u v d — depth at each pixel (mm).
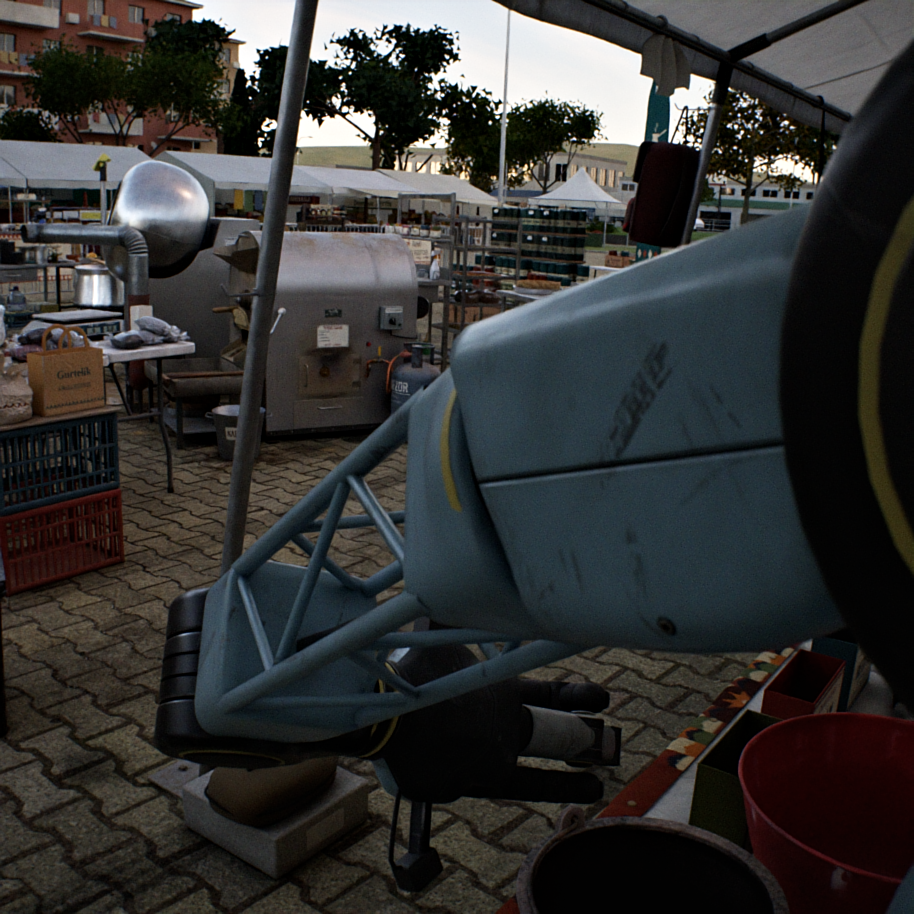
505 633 270
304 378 5737
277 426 5732
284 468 5216
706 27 2943
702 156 3322
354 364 5871
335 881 1995
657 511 183
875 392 126
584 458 199
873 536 129
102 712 2625
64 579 3551
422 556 254
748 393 162
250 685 371
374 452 312
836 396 132
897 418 122
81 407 3540
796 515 156
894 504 125
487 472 225
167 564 3756
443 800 574
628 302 185
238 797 1966
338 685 429
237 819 1963
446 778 565
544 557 213
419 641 299
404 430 297
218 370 6306
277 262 1871
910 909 138
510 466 217
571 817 756
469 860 2085
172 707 469
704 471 172
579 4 2456
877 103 122
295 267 5601
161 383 4521
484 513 236
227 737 455
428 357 7513
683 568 179
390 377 6014
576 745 604
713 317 167
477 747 552
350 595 449
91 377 3556
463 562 236
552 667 3044
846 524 133
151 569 3696
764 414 160
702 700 2848
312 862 2053
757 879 709
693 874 762
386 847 2118
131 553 3857
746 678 1363
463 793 584
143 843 2075
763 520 162
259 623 392
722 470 169
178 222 6506
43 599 3355
